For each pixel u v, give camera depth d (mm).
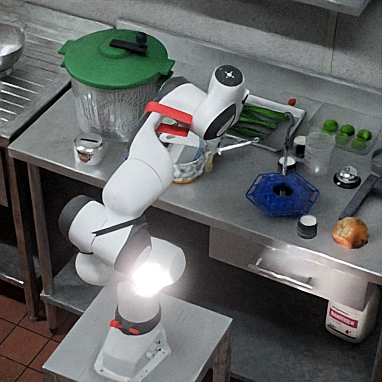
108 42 3128
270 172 3083
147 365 2661
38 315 3830
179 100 2339
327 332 3511
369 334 3505
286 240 2848
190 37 3504
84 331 2764
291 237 2858
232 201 2977
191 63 3538
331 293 2888
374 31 3144
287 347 3457
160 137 3003
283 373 3369
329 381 3344
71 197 4076
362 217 2926
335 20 3184
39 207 3359
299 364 3399
